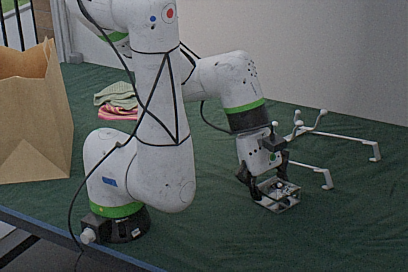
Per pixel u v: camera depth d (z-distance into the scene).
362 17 2.203
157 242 1.848
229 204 1.961
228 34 2.523
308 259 1.720
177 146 1.658
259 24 2.434
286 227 1.840
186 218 1.927
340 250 1.735
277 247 1.773
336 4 2.243
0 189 2.172
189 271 1.732
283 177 1.965
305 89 2.398
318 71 2.349
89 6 1.680
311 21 2.313
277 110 2.414
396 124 2.237
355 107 2.306
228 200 1.978
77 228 1.945
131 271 1.838
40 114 2.151
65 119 2.300
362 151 2.122
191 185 1.703
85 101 2.655
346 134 2.220
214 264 1.744
